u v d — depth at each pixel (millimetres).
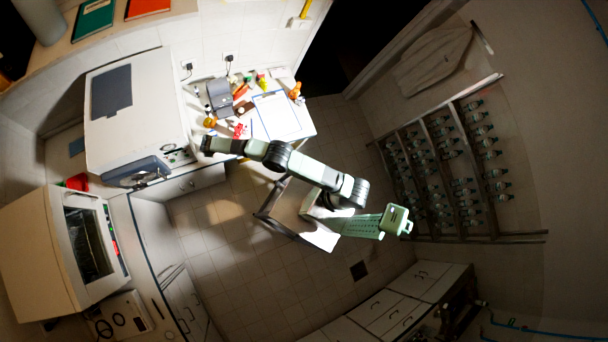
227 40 964
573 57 571
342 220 1025
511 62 1001
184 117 891
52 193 405
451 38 1298
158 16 438
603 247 543
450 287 1605
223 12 771
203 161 1105
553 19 582
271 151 738
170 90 735
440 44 1411
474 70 1294
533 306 1098
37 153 635
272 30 1024
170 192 1436
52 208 390
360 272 2252
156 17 435
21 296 233
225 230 1863
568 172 817
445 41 1357
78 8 317
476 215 1651
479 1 989
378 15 3462
